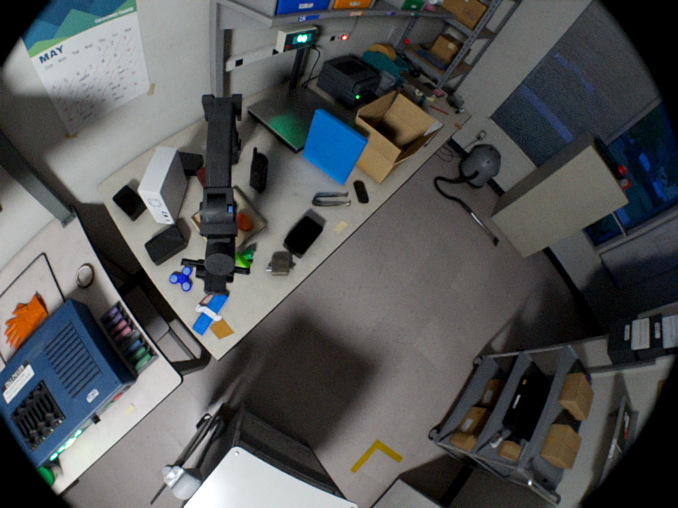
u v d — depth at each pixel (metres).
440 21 1.709
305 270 0.819
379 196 1.006
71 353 0.446
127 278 1.146
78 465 0.381
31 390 0.359
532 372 1.222
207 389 1.318
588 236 2.094
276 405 1.385
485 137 2.396
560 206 1.801
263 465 0.575
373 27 1.251
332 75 1.082
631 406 0.687
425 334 1.801
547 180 1.777
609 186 1.340
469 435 1.264
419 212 2.227
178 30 0.562
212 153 0.477
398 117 1.052
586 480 0.614
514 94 1.932
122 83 0.557
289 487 0.560
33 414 0.333
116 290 0.635
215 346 0.663
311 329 1.627
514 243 2.416
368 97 1.145
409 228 2.128
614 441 0.568
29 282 0.531
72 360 0.440
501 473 1.009
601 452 0.665
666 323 0.686
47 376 0.395
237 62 0.819
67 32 0.310
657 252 1.389
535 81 1.639
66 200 0.651
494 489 1.053
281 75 1.120
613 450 0.539
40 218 0.581
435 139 1.271
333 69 1.055
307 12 0.542
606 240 1.933
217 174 0.483
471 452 1.045
